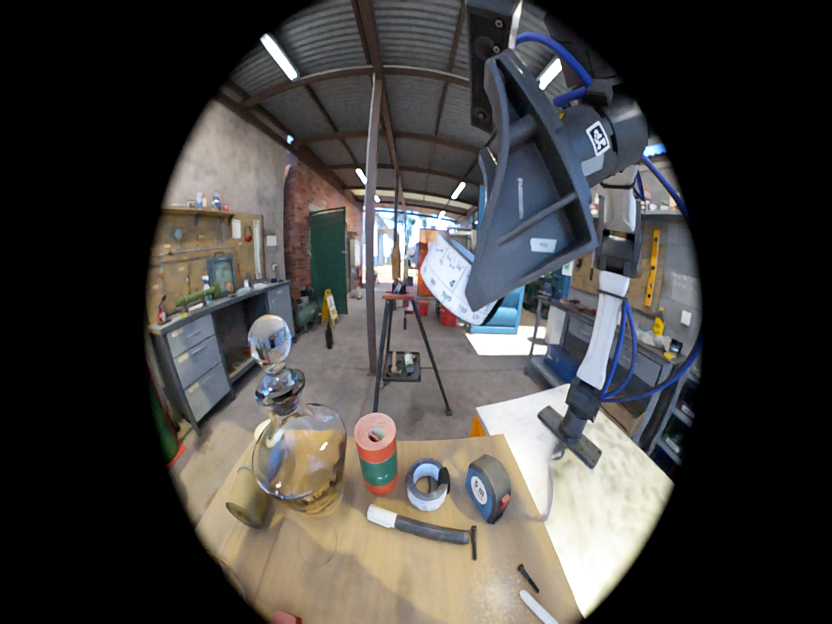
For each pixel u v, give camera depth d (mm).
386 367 1365
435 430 1369
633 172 88
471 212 5971
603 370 242
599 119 52
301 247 3183
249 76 666
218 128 726
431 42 880
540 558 128
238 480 126
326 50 820
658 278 697
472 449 302
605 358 239
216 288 1041
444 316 3578
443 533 168
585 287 1644
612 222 188
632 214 150
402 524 176
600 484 207
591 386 272
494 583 117
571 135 64
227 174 1094
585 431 336
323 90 1344
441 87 1436
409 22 682
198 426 752
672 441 389
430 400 1691
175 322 547
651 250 737
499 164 70
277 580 84
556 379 1620
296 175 2566
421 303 4054
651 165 74
